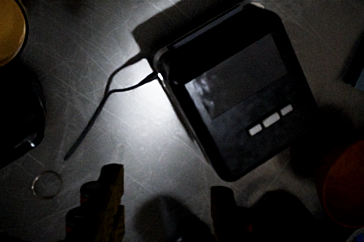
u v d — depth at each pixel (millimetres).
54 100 416
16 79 360
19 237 436
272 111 390
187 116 379
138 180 458
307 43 477
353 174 520
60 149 428
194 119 376
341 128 514
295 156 505
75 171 437
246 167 398
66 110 421
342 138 475
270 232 516
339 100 505
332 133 512
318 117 408
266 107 390
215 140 383
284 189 511
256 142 395
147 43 429
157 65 398
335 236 534
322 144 512
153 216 472
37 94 373
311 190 522
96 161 441
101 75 423
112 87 429
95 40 414
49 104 416
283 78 388
